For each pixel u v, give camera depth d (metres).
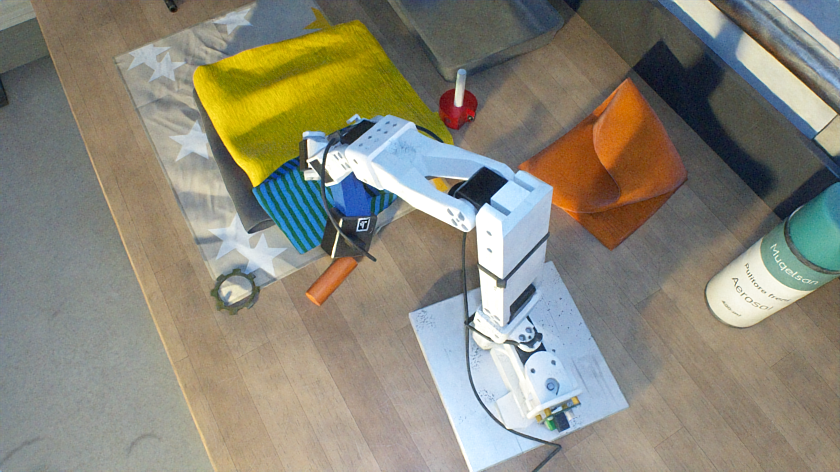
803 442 0.545
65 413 1.414
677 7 0.680
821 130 0.577
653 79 0.734
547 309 0.592
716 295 0.588
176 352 0.580
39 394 1.435
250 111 0.692
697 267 0.629
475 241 0.641
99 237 1.639
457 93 0.673
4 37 1.832
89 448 1.378
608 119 0.664
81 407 1.422
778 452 0.541
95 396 1.434
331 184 0.502
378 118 0.469
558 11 0.809
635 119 0.636
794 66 0.498
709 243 0.643
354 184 0.518
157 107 0.723
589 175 0.663
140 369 1.467
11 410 1.415
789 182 0.622
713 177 0.684
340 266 0.602
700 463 0.536
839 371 0.577
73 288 1.567
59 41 0.775
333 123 0.695
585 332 0.581
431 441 0.544
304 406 0.557
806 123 0.601
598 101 0.735
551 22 0.763
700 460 0.538
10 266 1.595
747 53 0.625
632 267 0.629
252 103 0.692
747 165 0.663
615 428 0.551
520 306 0.450
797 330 0.597
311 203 0.625
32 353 1.482
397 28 0.790
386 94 0.727
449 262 0.629
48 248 1.621
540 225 0.386
